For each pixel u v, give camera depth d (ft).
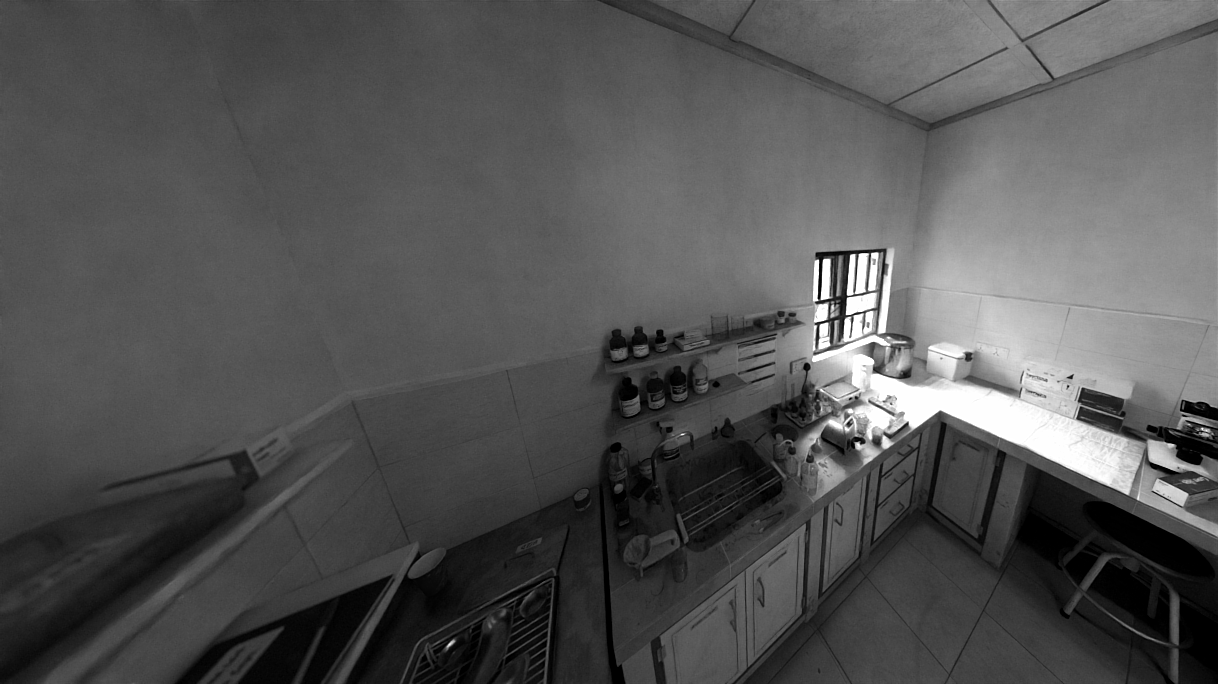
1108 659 3.835
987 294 6.075
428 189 2.521
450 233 2.647
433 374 2.770
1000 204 5.692
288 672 1.336
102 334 1.314
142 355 1.416
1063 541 5.330
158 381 1.454
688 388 4.301
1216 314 3.857
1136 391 4.513
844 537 4.432
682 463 4.103
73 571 0.866
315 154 2.167
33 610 0.774
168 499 1.117
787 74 4.270
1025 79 4.797
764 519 3.218
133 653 1.249
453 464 2.966
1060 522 5.516
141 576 0.955
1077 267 4.907
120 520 1.032
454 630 2.406
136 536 0.970
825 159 5.071
